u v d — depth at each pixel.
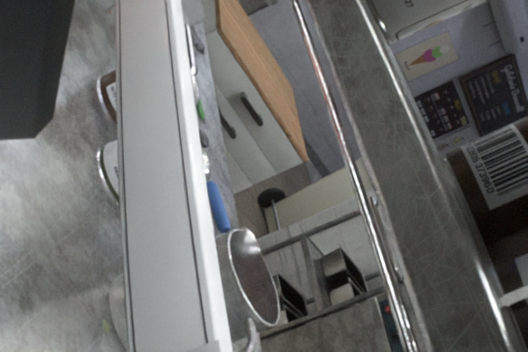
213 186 1.327
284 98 3.211
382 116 0.318
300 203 4.887
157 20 0.753
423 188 0.286
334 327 2.896
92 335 0.771
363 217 0.582
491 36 6.658
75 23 1.095
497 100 7.335
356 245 4.014
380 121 0.317
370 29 0.355
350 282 3.280
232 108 2.870
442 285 0.258
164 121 0.649
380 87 0.328
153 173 0.616
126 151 0.650
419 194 0.286
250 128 2.943
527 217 0.384
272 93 2.997
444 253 0.266
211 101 1.640
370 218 0.577
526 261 0.393
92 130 0.999
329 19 0.372
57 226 0.804
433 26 6.453
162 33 0.734
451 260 0.262
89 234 0.867
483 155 0.407
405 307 2.810
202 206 0.576
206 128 1.515
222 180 1.464
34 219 0.764
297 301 3.709
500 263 0.393
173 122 0.642
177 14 0.755
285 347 2.945
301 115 7.076
